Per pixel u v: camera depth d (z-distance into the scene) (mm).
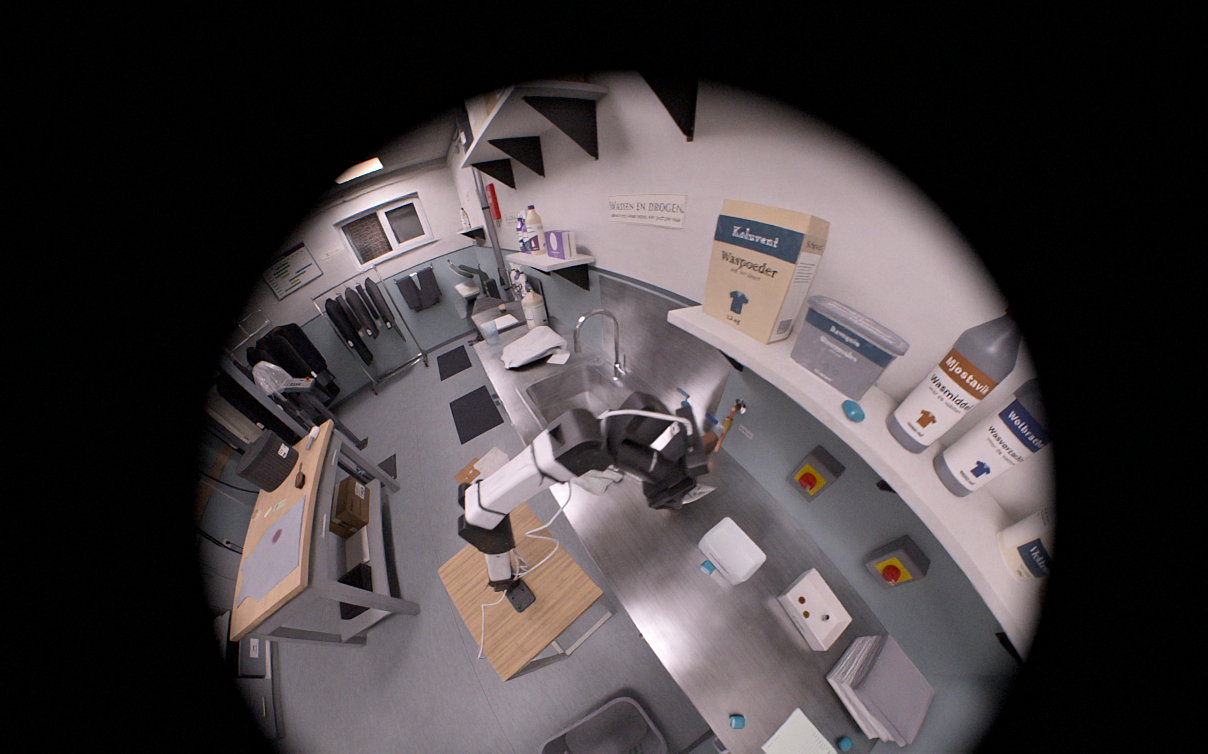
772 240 277
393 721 1048
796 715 480
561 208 813
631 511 798
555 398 1293
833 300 312
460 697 1186
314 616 1323
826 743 429
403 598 1477
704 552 713
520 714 1166
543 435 329
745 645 591
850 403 304
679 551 731
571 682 1274
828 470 523
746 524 769
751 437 773
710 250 500
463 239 2410
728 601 653
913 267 208
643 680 1280
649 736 1074
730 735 478
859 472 500
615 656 1352
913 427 260
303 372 1641
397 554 1646
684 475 387
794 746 439
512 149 573
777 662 561
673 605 654
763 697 519
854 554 604
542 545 789
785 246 269
